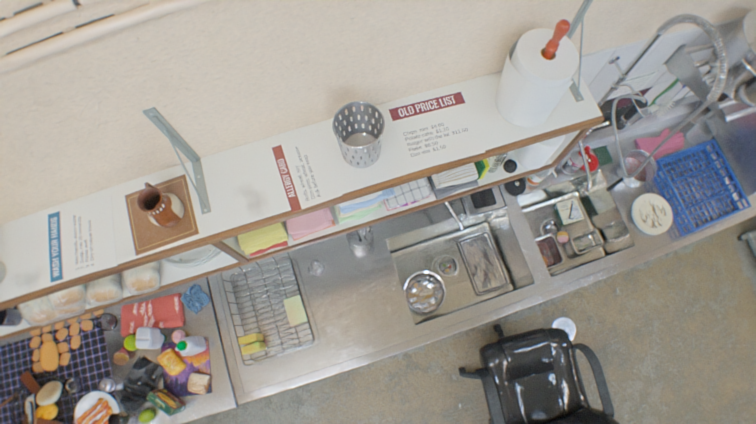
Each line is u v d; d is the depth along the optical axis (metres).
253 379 1.900
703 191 2.167
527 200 2.300
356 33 0.988
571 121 1.301
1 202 1.104
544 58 1.083
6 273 1.158
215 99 1.042
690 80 1.572
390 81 1.220
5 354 1.906
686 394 2.686
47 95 0.829
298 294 2.014
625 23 1.302
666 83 1.891
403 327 1.970
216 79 0.977
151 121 1.024
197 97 1.012
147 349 1.929
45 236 1.192
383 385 2.728
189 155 1.211
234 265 1.516
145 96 0.944
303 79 1.085
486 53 1.236
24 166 1.005
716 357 2.754
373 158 1.208
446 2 0.982
